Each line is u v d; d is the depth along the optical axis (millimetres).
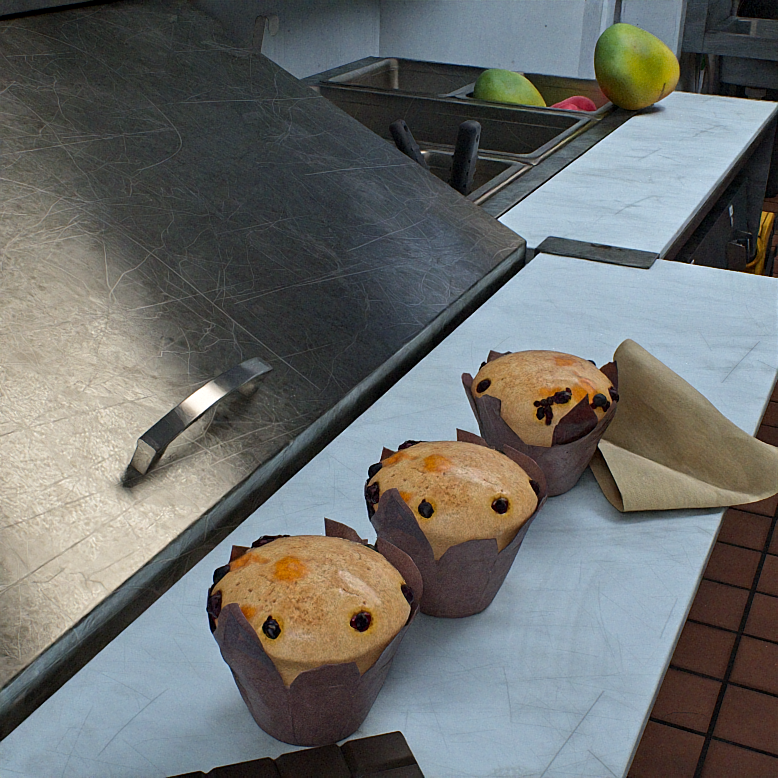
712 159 1791
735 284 1124
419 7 2525
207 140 1018
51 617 580
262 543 545
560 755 537
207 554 676
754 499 743
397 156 1175
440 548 593
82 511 640
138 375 745
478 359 941
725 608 2259
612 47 2024
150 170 937
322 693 506
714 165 1758
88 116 955
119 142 947
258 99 1125
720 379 922
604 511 734
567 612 636
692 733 1938
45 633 571
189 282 847
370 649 501
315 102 1181
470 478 599
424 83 2436
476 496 591
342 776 506
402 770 507
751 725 1960
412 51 2567
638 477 737
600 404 711
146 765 522
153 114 1008
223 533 706
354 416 855
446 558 593
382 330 919
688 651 2134
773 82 3310
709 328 1019
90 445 680
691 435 769
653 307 1061
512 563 626
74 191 866
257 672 504
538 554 687
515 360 735
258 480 734
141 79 1045
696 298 1086
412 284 996
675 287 1111
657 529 717
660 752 1894
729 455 757
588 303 1064
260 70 1177
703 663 2104
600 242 1400
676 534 712
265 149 1055
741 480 755
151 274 833
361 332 903
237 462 727
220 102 1083
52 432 673
